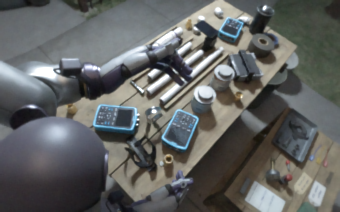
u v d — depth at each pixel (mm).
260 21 886
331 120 1693
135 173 595
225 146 1484
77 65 250
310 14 2498
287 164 960
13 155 135
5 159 135
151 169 600
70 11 2073
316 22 2423
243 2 2446
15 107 222
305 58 2059
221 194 916
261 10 859
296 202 883
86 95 327
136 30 2003
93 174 159
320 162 991
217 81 731
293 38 2213
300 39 2190
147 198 454
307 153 1009
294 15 2458
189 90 762
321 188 924
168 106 705
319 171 966
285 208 863
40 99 241
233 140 1514
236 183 905
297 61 1622
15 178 130
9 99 217
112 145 630
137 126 669
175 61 389
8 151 137
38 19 1968
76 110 672
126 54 347
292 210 865
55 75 292
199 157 637
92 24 1995
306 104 1751
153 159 609
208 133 681
